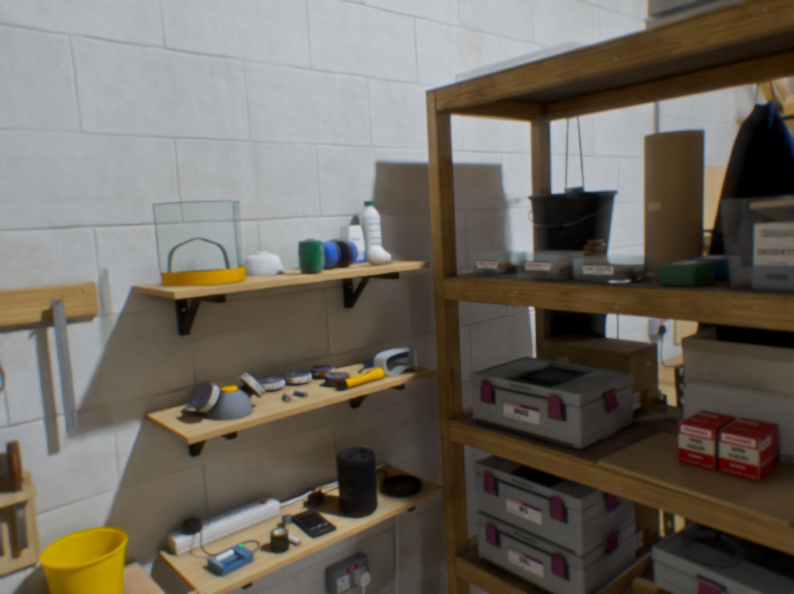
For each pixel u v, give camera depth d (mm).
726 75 1820
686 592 1553
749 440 1481
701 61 1753
